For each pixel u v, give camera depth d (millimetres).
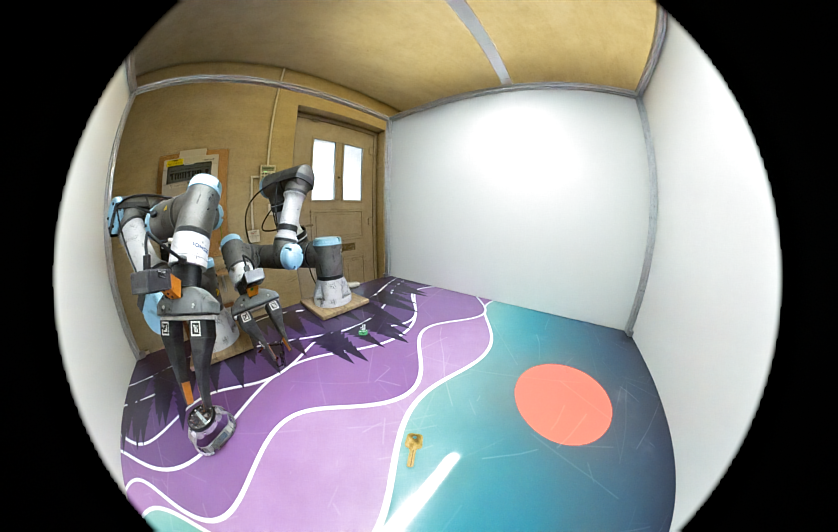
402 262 893
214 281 305
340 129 1530
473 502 120
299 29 445
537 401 253
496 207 595
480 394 286
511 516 93
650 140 210
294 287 1444
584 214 432
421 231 795
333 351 390
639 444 99
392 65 1044
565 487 104
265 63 636
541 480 126
